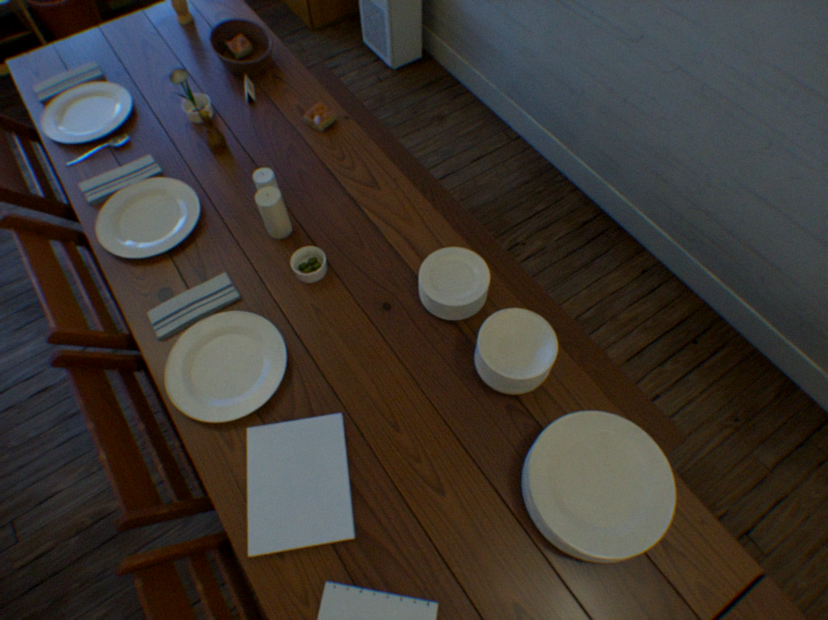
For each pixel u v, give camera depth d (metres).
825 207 1.584
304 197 1.478
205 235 1.420
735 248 1.930
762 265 1.870
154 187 1.481
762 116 1.606
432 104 2.769
